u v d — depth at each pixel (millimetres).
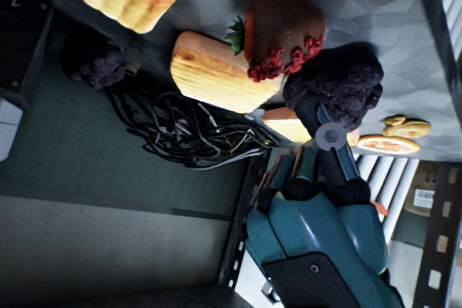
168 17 177
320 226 78
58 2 197
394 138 290
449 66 165
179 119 355
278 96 267
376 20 129
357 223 78
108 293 420
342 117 165
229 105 277
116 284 427
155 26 193
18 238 333
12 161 320
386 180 662
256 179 607
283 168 106
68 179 362
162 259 480
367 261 76
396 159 657
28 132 327
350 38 148
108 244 411
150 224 456
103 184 394
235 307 487
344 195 83
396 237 1497
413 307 324
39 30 186
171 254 492
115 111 355
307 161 96
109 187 401
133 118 361
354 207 80
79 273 387
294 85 182
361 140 325
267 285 603
